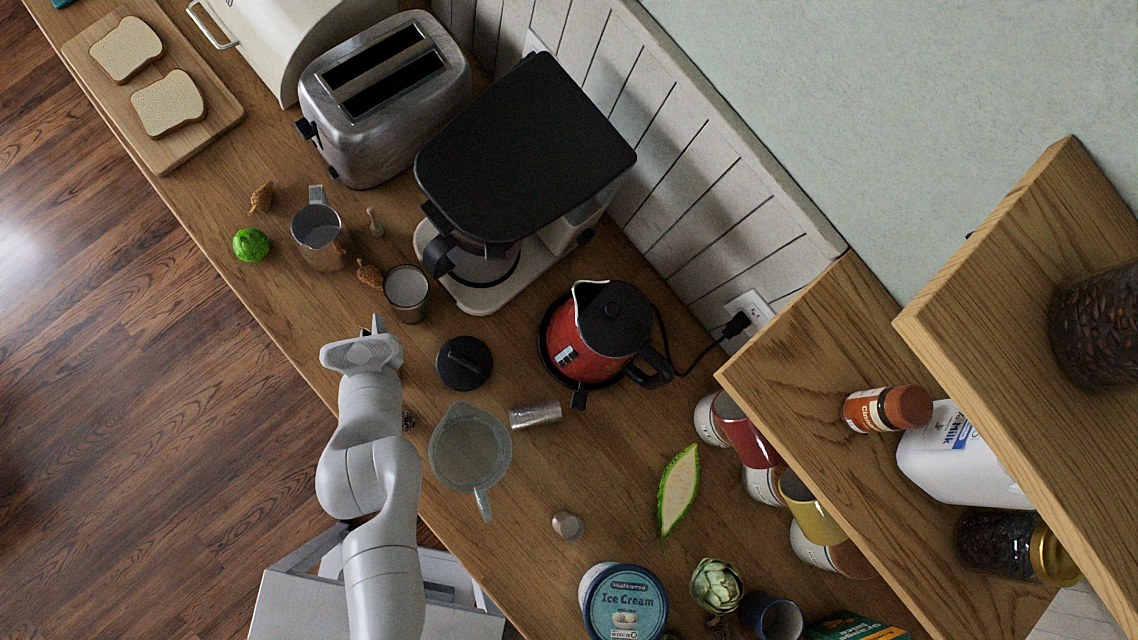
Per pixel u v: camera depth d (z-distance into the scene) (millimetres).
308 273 1114
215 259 1087
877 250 760
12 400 1759
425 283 1024
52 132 1910
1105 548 425
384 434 728
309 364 1088
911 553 735
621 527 1144
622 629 994
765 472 1110
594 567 1100
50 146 1902
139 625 1729
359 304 1122
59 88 1936
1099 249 470
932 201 650
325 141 1023
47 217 1866
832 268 779
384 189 1166
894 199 689
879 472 745
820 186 765
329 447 674
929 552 740
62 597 1697
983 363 429
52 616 1681
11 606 1660
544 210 847
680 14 755
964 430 653
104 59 1074
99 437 1795
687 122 865
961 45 517
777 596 1100
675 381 1211
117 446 1802
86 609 1706
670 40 791
